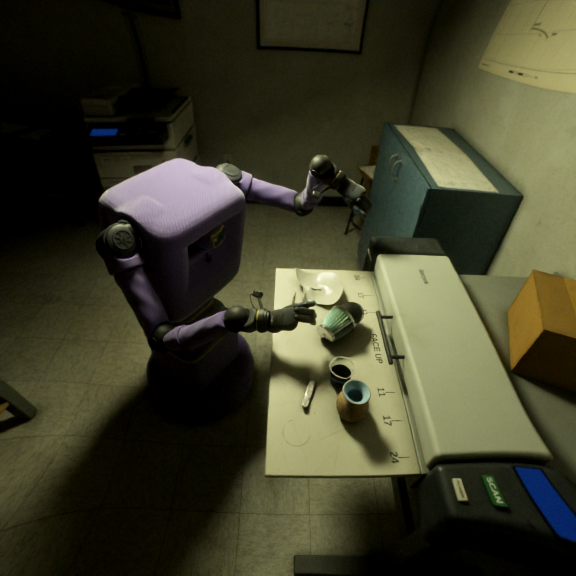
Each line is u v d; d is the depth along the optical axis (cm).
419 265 111.8
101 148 225.0
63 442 160.1
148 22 239.2
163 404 166.9
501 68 161.8
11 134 254.7
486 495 61.5
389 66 257.1
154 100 220.8
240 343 188.3
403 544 104.5
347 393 77.7
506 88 156.9
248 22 238.0
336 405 80.5
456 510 59.5
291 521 141.2
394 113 282.0
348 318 95.2
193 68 258.0
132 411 174.9
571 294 90.1
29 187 305.4
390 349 96.7
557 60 134.7
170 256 101.7
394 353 95.7
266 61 255.6
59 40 250.5
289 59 254.7
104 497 143.8
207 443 165.2
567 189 121.1
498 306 111.6
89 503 142.3
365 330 101.5
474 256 165.8
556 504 62.0
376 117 284.6
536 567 68.1
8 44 257.0
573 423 81.9
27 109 279.7
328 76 263.2
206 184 116.3
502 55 162.7
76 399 177.2
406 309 96.6
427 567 128.0
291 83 267.0
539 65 141.3
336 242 295.3
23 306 224.8
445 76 217.6
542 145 133.4
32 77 265.8
